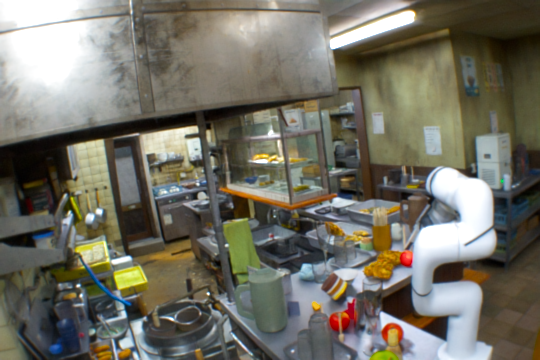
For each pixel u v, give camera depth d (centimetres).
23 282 134.1
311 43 116.8
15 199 112.9
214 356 156.2
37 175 141.4
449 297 74.9
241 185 319.5
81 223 376.7
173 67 96.6
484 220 62.2
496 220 312.9
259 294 121.5
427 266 67.8
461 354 75.3
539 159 357.7
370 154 445.2
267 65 109.9
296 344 112.1
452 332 76.7
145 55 92.3
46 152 183.1
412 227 196.4
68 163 189.7
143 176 553.9
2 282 114.1
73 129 85.4
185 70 98.3
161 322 189.1
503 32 319.4
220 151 438.6
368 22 265.9
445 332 191.8
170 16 94.8
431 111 347.8
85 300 173.5
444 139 340.5
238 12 104.1
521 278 279.9
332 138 791.9
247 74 107.1
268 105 159.1
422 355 94.3
